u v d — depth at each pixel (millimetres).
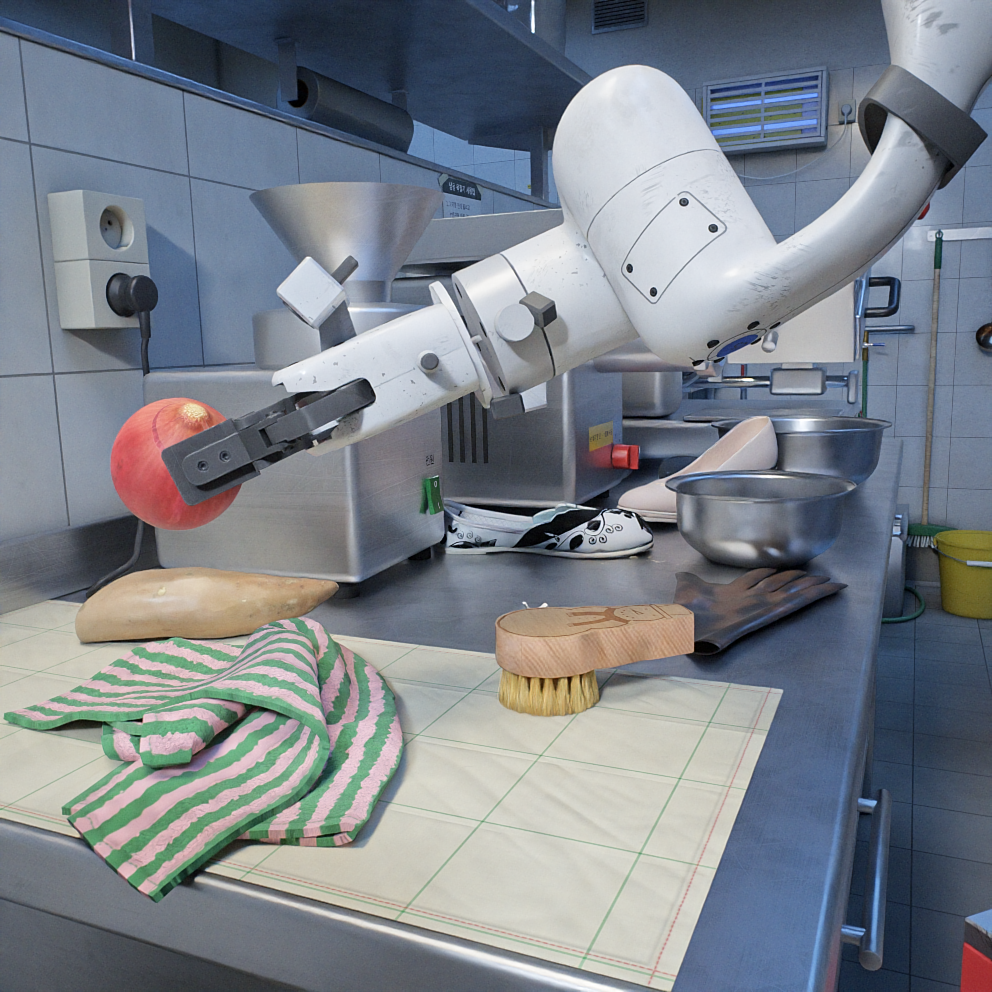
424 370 467
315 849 415
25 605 819
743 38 3705
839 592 801
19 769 502
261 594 708
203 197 1024
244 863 405
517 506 1157
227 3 1255
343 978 368
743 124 3655
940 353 3602
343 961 367
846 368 3747
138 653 643
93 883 419
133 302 850
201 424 483
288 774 455
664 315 421
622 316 503
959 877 1766
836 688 587
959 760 2242
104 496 916
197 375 831
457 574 897
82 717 528
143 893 390
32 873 436
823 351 1570
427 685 608
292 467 808
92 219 836
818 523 855
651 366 1142
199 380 829
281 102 1457
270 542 829
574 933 352
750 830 423
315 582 740
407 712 565
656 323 427
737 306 407
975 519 3646
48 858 429
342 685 550
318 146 1213
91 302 841
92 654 688
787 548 854
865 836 1917
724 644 648
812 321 1545
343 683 552
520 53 1510
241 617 702
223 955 393
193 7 1267
